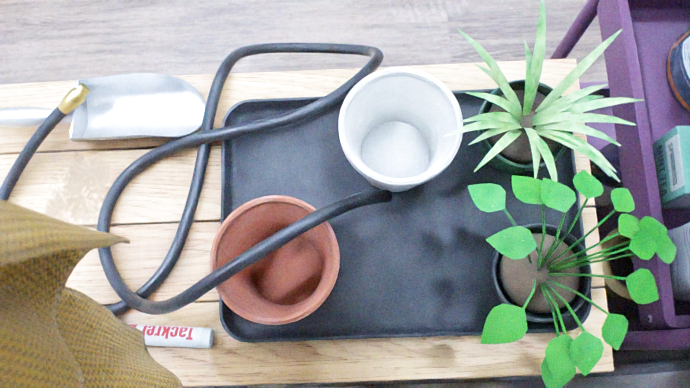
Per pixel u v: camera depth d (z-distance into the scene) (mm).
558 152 581
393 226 628
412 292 613
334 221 632
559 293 542
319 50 758
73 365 348
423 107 602
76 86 650
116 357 429
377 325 606
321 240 566
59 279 373
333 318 610
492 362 599
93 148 664
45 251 249
